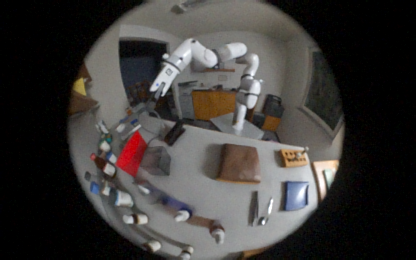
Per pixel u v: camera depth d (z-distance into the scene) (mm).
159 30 491
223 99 1480
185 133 376
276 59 773
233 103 1445
